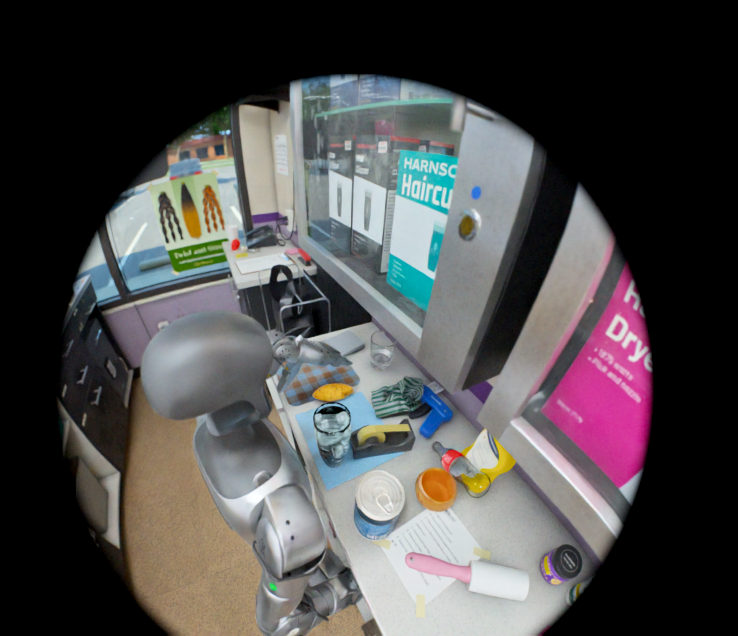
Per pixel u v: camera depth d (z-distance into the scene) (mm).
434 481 582
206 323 244
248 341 257
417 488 535
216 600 1079
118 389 1682
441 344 320
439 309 305
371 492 457
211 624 1004
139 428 1715
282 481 346
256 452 353
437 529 517
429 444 661
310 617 396
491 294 240
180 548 1221
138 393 1944
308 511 334
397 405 693
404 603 426
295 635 384
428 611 417
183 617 1003
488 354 308
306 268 1422
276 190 1732
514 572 408
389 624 403
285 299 1045
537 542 495
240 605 1077
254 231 1694
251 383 265
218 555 1219
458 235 248
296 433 670
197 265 1874
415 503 555
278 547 288
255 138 1473
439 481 578
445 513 541
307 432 669
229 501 324
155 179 1356
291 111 491
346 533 509
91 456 1195
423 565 450
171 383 221
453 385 322
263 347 268
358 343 914
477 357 300
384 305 414
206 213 1690
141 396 1923
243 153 1501
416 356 373
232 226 1700
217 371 237
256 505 324
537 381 222
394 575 458
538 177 175
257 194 1703
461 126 163
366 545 494
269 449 367
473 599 428
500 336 295
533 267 243
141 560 1148
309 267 1433
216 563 1192
